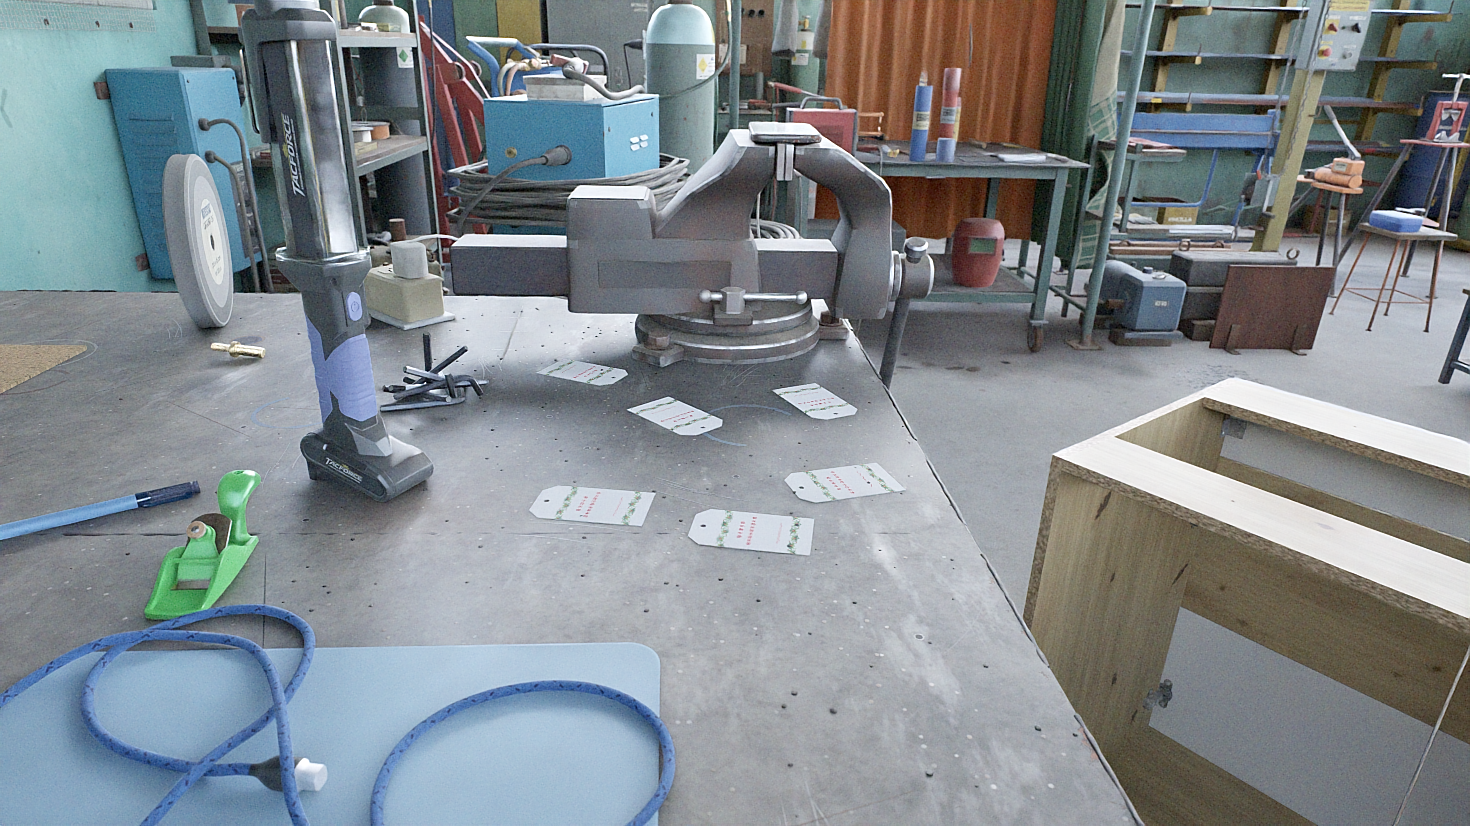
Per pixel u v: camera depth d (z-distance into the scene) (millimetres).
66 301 1151
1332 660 1403
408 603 552
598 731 450
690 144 2961
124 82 2180
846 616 550
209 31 2581
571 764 429
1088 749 449
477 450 761
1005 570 2362
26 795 404
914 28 4531
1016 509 2681
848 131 3744
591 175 1775
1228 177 7193
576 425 816
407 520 647
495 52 6189
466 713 460
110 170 2220
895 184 4811
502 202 1729
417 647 509
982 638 532
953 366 3893
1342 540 952
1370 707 1374
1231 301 4105
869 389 920
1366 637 1356
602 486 704
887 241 1006
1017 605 2213
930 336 4297
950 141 3701
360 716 456
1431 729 1314
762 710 470
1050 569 1207
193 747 433
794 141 917
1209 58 6831
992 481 2853
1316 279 4081
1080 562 1261
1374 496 1305
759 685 488
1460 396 3689
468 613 544
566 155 1749
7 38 1881
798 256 1016
